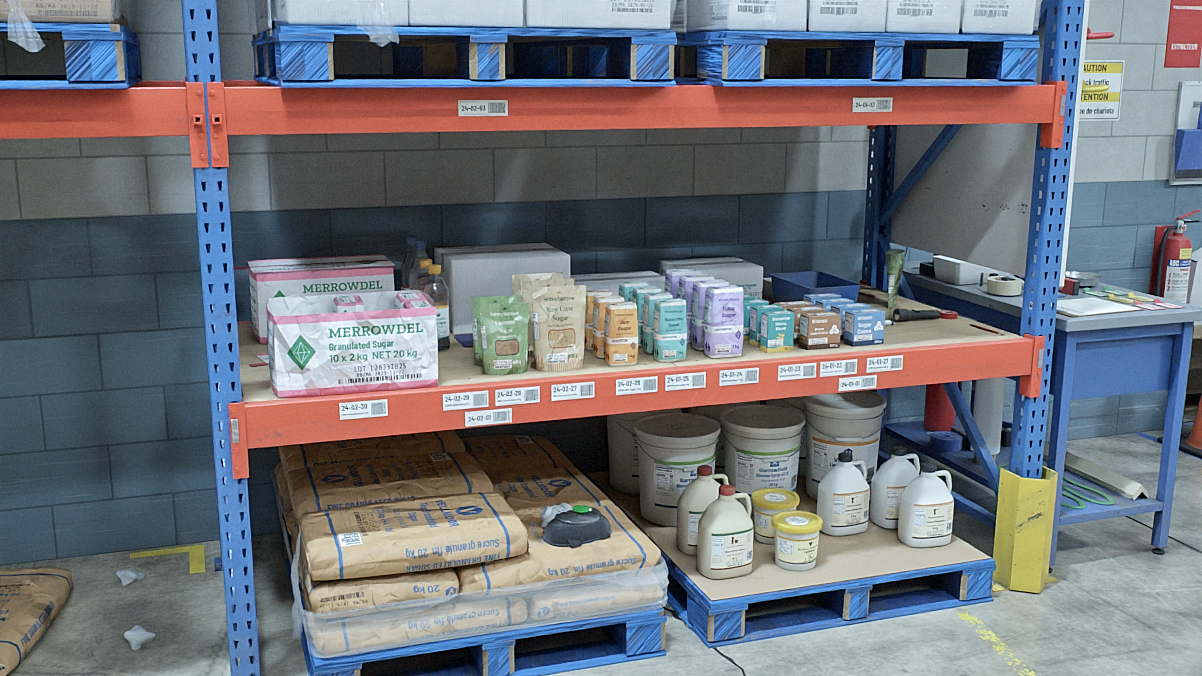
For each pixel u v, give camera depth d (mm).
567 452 4754
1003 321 4250
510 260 3885
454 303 3855
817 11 3288
